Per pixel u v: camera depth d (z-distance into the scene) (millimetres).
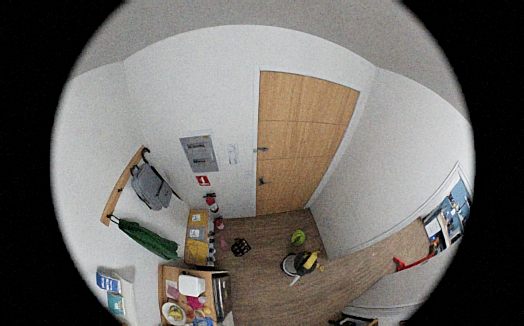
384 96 637
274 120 925
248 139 1006
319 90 783
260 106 829
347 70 662
